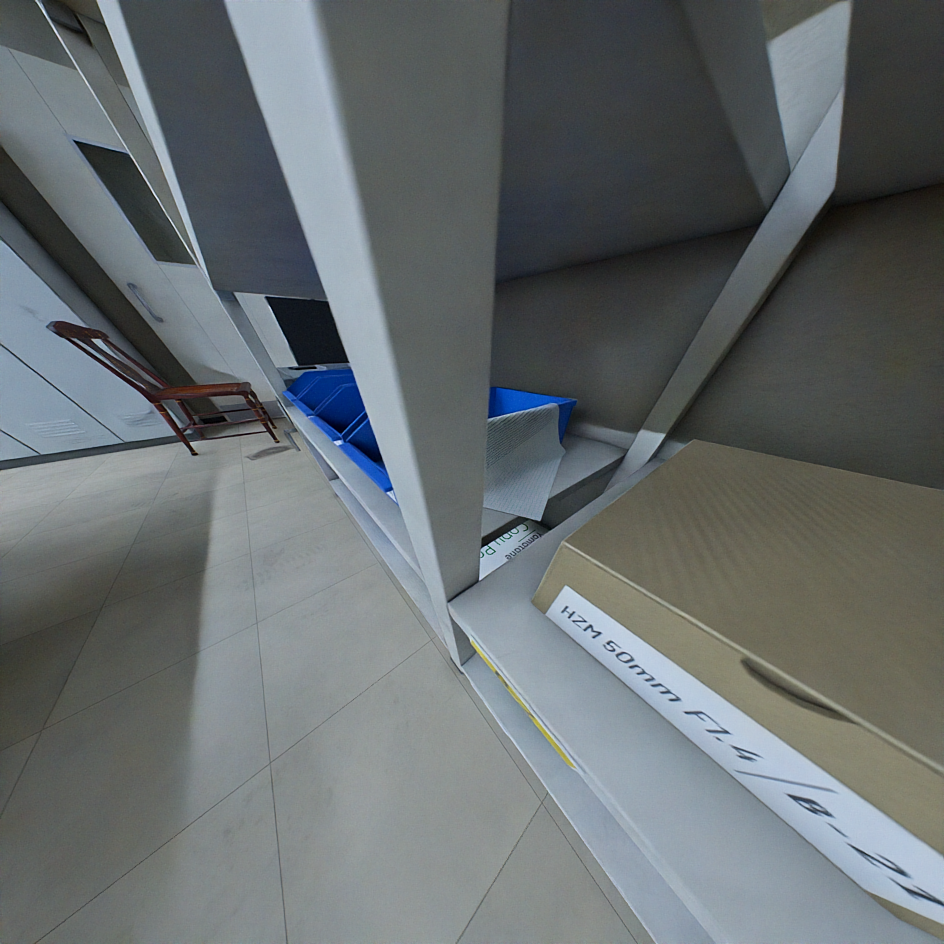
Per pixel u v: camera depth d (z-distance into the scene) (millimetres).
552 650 154
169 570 703
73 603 615
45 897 289
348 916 279
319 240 56
